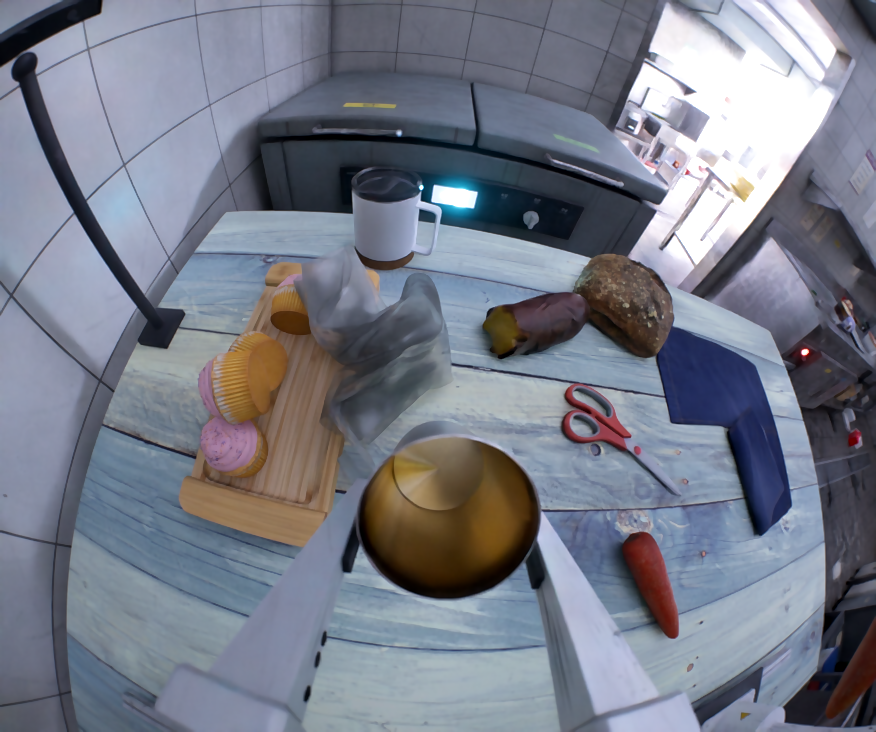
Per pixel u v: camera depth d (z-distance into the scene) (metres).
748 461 0.338
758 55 0.959
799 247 1.045
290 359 0.337
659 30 1.462
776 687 0.151
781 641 0.200
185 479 0.239
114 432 0.266
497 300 0.433
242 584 0.229
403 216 0.363
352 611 0.236
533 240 0.773
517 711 0.196
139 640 0.163
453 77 0.858
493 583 0.068
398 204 0.343
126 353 0.356
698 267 1.566
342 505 0.079
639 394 0.391
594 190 0.616
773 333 1.088
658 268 2.000
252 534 0.254
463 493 0.122
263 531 0.233
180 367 0.322
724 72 1.529
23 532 0.129
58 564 0.173
